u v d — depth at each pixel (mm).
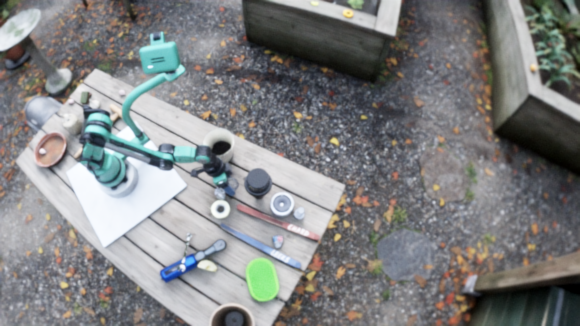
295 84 2040
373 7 1666
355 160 1590
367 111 1760
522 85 1066
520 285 506
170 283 744
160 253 808
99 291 1446
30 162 1137
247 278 694
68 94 2545
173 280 748
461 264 989
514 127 1165
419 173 1405
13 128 2460
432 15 2093
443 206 1236
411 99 1707
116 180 881
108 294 1434
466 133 1419
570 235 645
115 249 842
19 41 1953
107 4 3346
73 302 1430
